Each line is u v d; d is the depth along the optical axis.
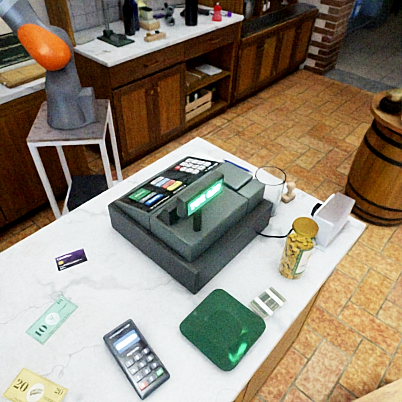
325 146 3.113
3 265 1.011
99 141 1.709
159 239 0.952
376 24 5.481
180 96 2.826
